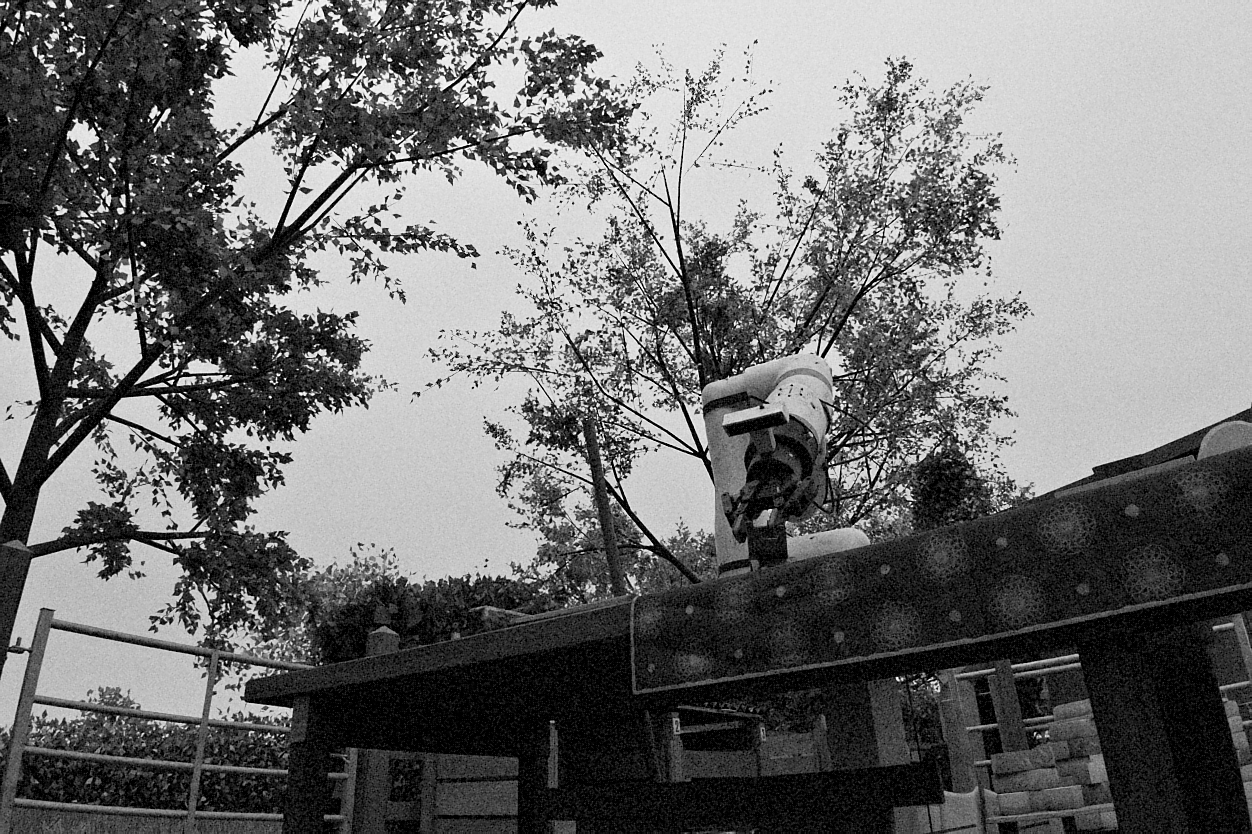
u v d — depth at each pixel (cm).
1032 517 55.9
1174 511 49.5
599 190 911.3
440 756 366.1
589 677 99.3
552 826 148.6
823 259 806.9
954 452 526.7
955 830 340.1
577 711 134.5
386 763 353.7
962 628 55.8
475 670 91.9
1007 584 54.9
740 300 802.0
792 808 102.3
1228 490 47.9
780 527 81.4
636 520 840.2
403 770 429.1
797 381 147.1
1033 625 52.6
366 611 440.8
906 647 57.9
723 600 69.9
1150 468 100.9
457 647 91.4
